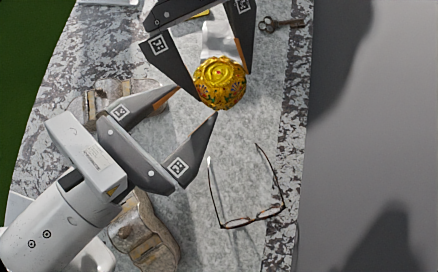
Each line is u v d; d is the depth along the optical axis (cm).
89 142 18.2
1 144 133.4
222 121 51.9
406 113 19.7
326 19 47.0
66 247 19.6
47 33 153.1
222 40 55.0
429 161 16.0
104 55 56.8
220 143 50.7
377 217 21.4
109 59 56.4
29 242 17.8
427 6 17.0
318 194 37.9
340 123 34.1
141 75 55.1
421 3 17.9
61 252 19.3
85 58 56.8
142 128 51.8
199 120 52.0
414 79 19.0
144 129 51.8
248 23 29.0
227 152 50.1
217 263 44.8
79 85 54.9
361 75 29.5
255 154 49.9
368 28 28.6
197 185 48.6
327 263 29.6
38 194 48.6
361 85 29.1
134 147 25.6
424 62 17.7
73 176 16.9
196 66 55.3
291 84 53.8
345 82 34.3
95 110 43.7
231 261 44.8
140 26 58.6
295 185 48.2
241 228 46.4
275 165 49.3
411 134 18.6
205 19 58.5
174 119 52.2
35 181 49.3
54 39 151.4
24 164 50.4
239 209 47.3
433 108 16.2
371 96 26.3
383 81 24.1
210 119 29.3
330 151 36.1
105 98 43.4
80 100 47.8
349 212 27.0
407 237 16.6
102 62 56.3
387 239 19.1
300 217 44.6
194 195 48.1
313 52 54.0
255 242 45.6
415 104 18.5
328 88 41.1
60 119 18.5
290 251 45.1
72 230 19.8
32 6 161.1
